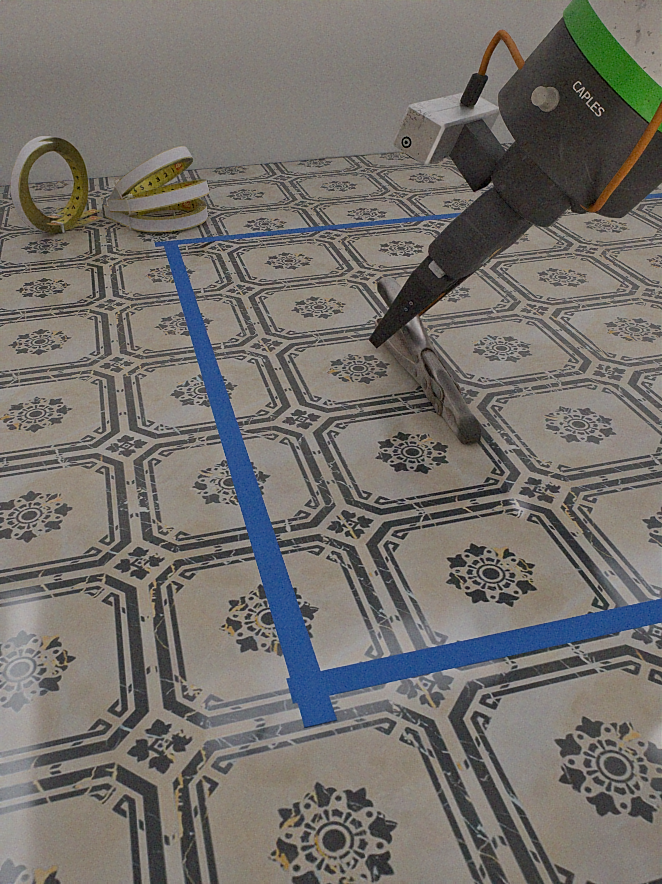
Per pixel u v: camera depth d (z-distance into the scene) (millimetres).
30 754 308
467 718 318
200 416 512
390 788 293
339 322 626
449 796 290
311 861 271
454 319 627
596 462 463
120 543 410
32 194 927
